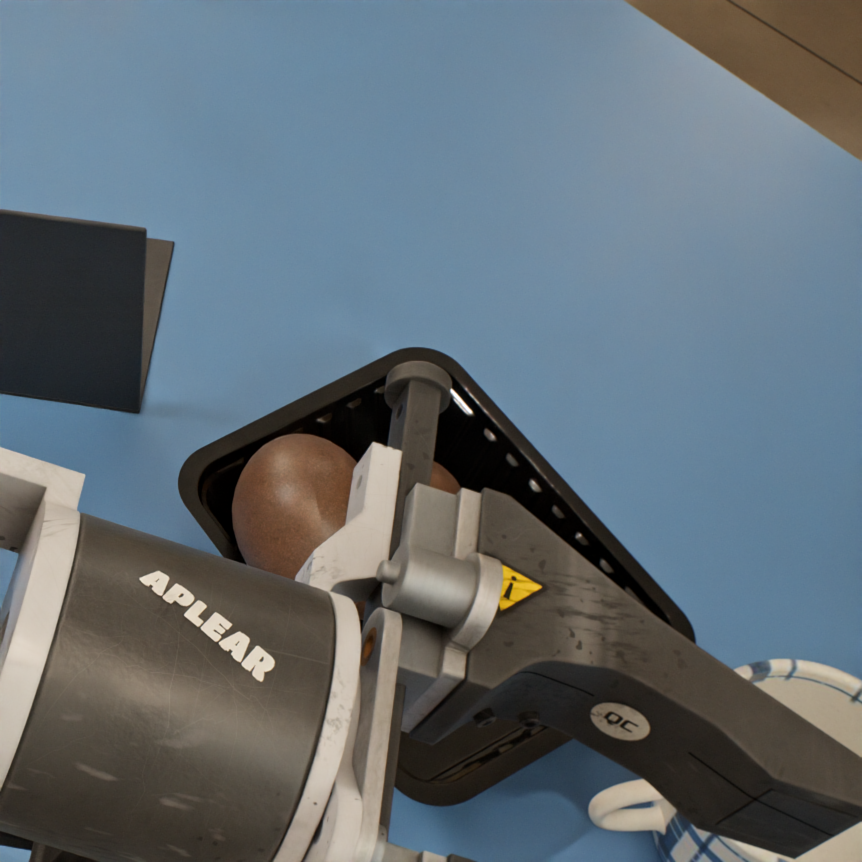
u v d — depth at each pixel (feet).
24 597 0.858
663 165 2.873
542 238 2.794
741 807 0.997
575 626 0.985
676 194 2.837
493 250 2.784
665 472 2.539
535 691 1.006
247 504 2.215
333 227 2.822
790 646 2.375
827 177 2.846
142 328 2.448
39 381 2.606
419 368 1.093
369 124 2.947
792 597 2.417
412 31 3.069
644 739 1.012
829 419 2.581
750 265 2.749
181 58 3.051
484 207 2.835
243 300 2.744
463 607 0.943
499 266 2.765
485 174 2.875
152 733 0.853
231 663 0.864
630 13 3.076
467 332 2.694
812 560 2.449
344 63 3.030
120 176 2.900
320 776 0.858
